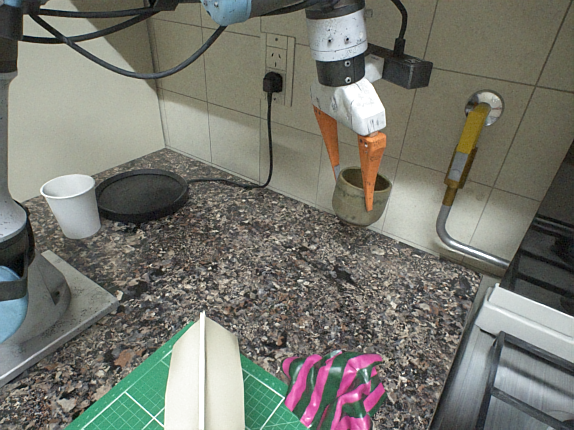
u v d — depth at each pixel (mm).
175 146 957
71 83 721
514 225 566
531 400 478
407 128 592
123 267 584
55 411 395
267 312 525
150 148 932
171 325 497
